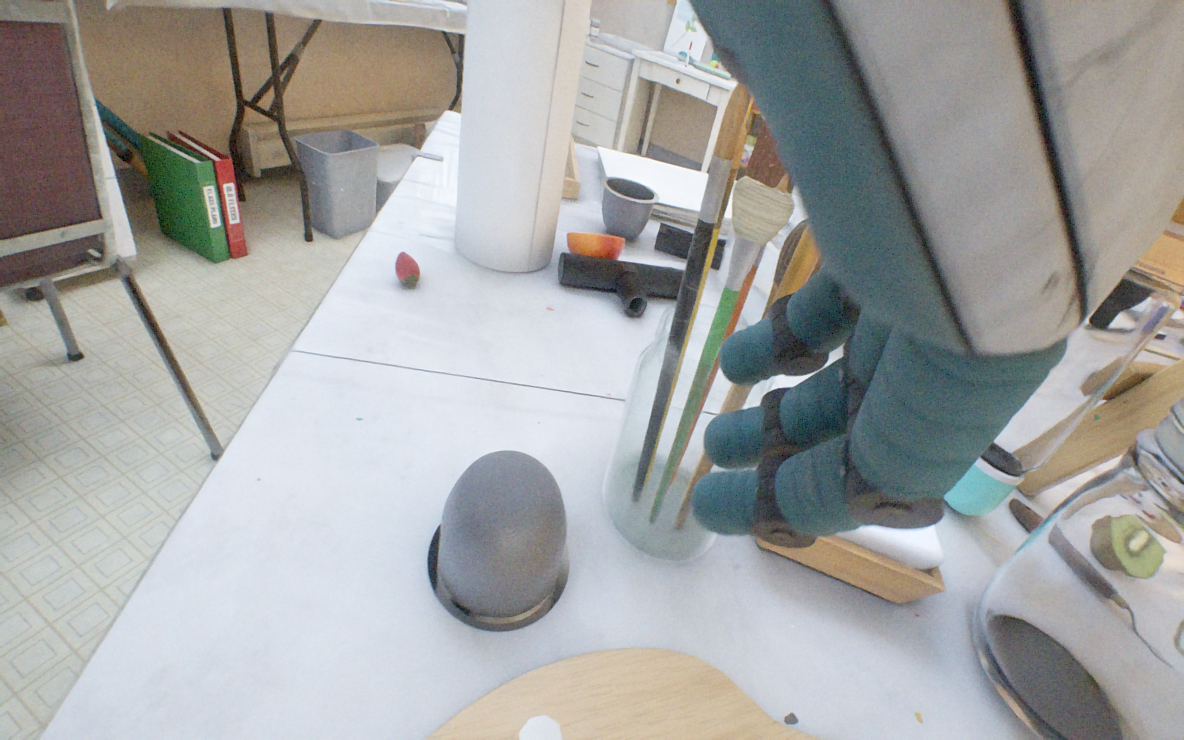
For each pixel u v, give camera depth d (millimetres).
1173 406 262
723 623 306
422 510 313
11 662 810
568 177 852
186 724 210
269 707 221
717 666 285
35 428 1117
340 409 358
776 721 264
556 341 489
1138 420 409
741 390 279
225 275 1685
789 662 297
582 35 487
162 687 217
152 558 977
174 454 1152
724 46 86
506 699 241
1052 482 465
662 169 965
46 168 762
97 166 820
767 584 335
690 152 4136
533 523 259
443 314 476
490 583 259
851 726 278
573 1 455
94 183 831
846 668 303
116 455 1116
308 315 1636
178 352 1383
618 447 400
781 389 130
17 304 1370
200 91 1951
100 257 917
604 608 294
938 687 309
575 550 319
